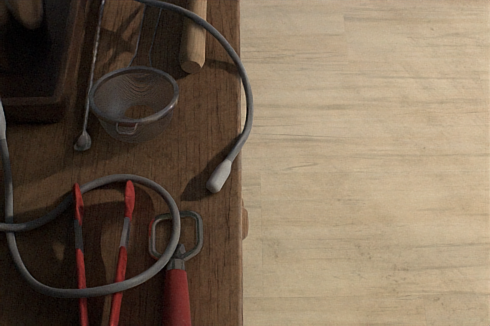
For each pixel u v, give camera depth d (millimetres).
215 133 573
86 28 636
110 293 470
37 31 569
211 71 607
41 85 590
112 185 547
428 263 1484
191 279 505
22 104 552
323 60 1785
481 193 1576
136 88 598
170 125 577
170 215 525
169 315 469
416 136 1660
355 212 1551
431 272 1473
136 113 584
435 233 1522
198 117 581
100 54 619
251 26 1848
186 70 600
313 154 1632
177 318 467
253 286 1458
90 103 539
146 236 523
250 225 1534
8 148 565
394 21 1860
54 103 554
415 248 1503
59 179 549
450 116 1691
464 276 1467
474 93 1730
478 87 1740
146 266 510
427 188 1583
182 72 607
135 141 559
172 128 575
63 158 560
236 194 542
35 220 520
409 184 1589
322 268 1479
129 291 500
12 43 559
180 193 543
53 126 577
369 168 1612
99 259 513
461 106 1708
